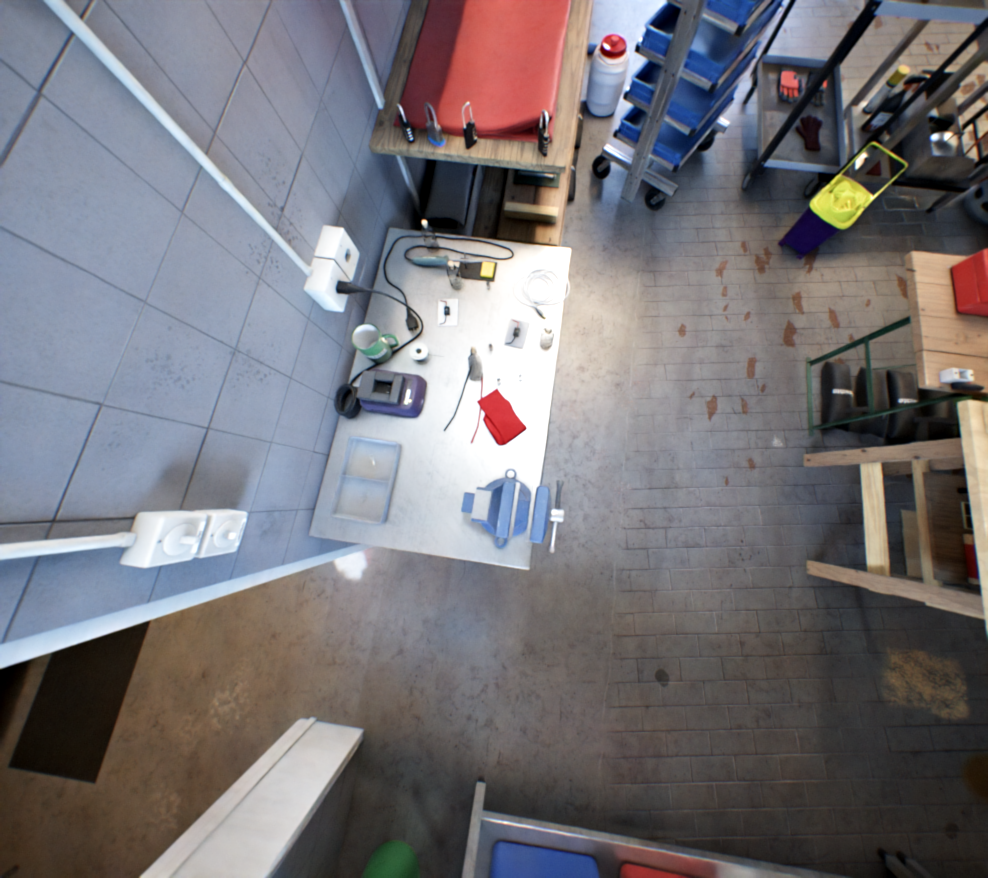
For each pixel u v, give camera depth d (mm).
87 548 436
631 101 1700
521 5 1025
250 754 1523
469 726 1539
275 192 661
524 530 879
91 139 398
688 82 1708
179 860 939
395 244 1079
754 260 2035
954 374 1030
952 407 1736
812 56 2373
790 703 1550
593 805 1473
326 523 900
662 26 1539
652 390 1868
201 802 1487
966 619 1616
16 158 346
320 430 905
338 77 789
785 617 1624
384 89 982
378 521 893
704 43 1515
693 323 1951
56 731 1544
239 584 716
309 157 734
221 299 582
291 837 1057
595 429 1824
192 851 965
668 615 1630
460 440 944
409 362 994
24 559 391
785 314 1958
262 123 613
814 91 1583
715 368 1892
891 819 1455
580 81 1494
